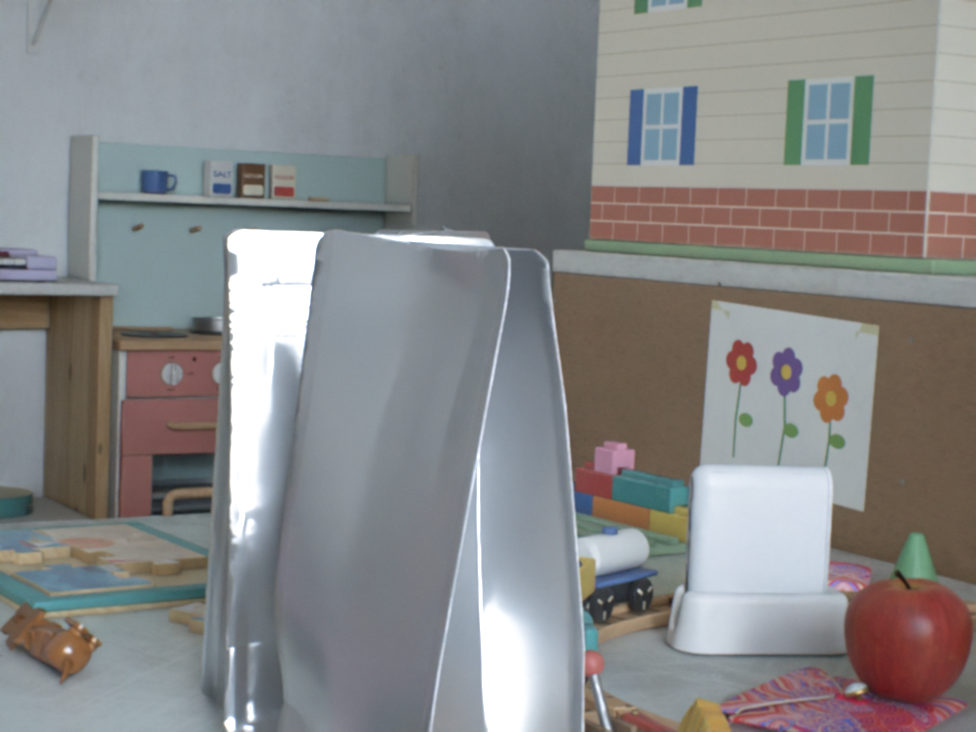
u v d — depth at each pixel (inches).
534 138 162.37
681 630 43.03
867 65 58.87
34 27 138.43
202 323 139.74
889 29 58.02
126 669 39.38
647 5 68.85
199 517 58.72
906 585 37.89
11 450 140.70
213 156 145.65
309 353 29.99
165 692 37.66
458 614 26.98
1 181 138.44
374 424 29.00
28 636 39.79
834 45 60.18
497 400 27.57
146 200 138.45
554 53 162.64
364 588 28.25
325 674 28.87
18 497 130.87
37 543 50.69
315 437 29.78
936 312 55.00
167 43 144.17
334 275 29.73
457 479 26.53
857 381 57.89
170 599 45.53
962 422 54.14
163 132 144.66
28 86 138.84
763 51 63.21
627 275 68.33
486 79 159.31
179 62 144.82
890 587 37.89
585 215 165.90
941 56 56.41
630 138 69.82
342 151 152.83
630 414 68.23
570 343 71.57
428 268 28.76
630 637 44.35
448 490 26.72
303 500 29.85
